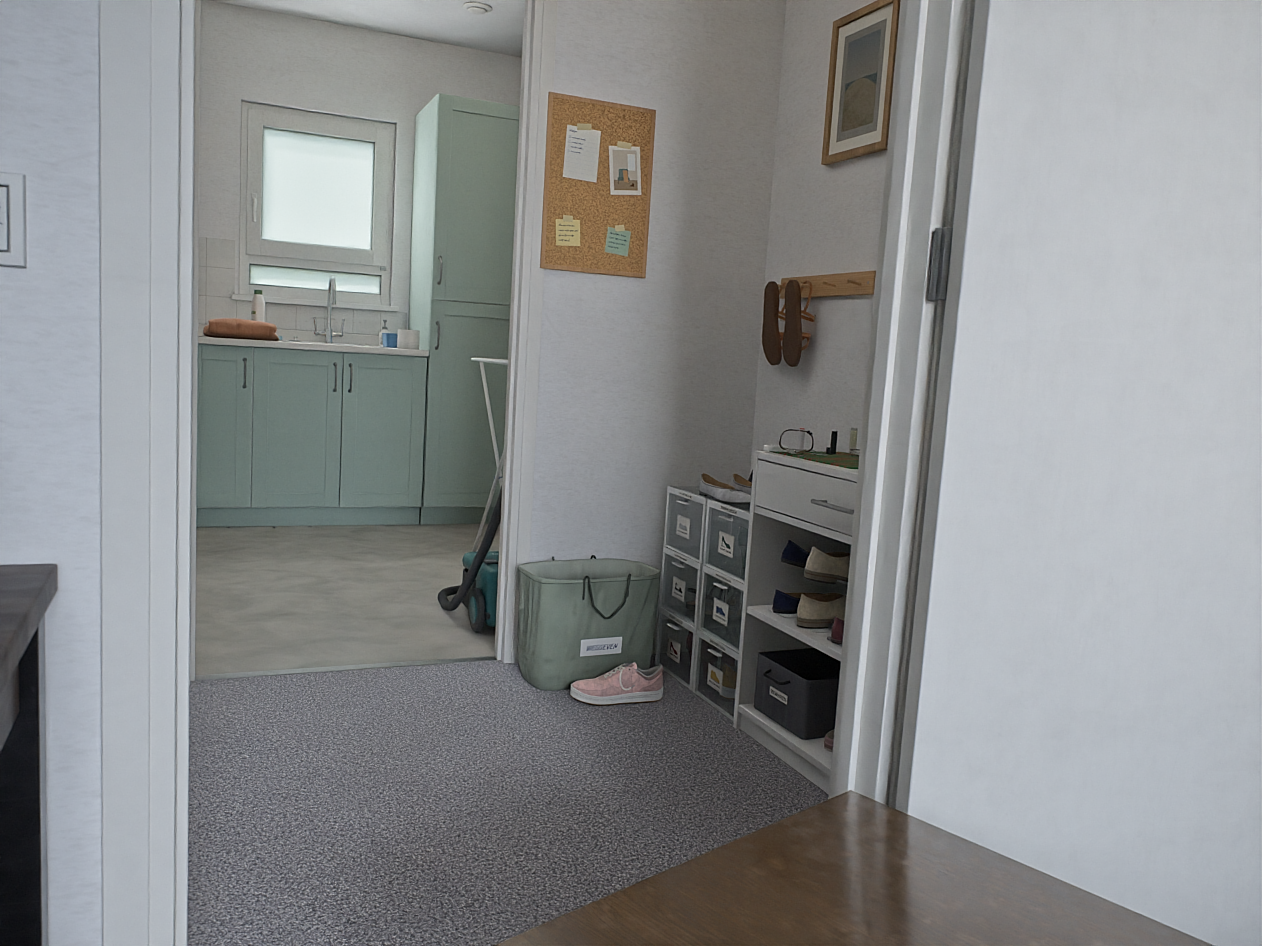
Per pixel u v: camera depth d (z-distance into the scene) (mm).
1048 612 1300
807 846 1091
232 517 4905
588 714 2671
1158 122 1234
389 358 5044
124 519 948
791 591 2641
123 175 908
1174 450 1296
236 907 1677
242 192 5258
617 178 2972
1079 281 1247
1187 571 1322
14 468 916
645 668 2959
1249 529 1328
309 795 2100
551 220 2912
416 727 2506
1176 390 1286
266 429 4857
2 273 891
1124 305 1260
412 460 5161
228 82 5121
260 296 5149
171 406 957
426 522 5295
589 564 3061
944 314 1267
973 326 1234
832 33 2858
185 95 967
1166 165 1243
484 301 5197
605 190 2964
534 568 2974
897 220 1322
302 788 2130
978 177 1210
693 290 3140
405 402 5114
